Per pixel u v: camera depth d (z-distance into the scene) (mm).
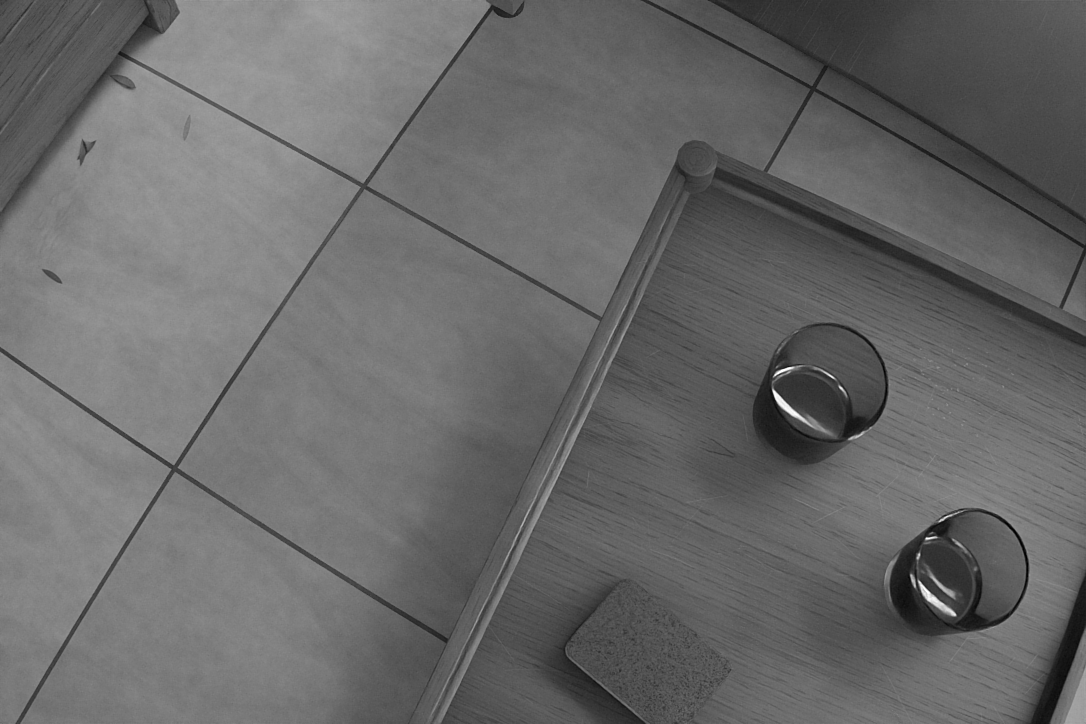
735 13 1538
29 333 1659
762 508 884
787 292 928
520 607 865
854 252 937
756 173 930
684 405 904
